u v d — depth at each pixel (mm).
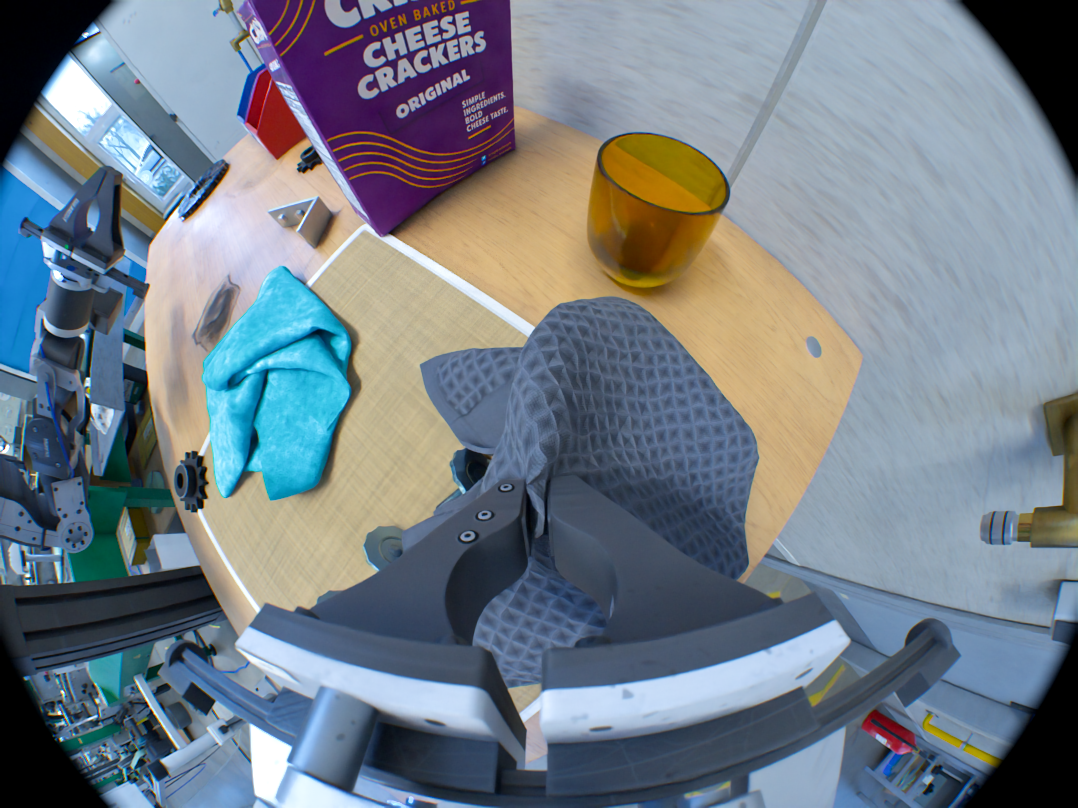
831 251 164
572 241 219
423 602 50
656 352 166
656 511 127
